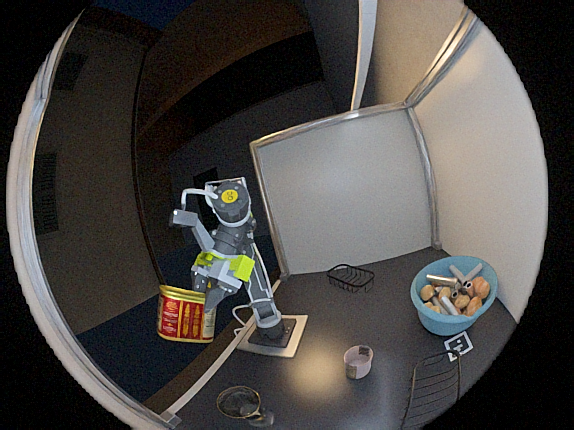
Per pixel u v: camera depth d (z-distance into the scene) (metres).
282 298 0.731
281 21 2.319
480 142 0.227
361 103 1.721
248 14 2.526
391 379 0.163
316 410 0.150
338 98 3.211
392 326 0.345
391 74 0.731
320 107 4.712
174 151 7.030
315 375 0.271
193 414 0.117
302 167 0.888
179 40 3.405
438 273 0.367
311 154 0.865
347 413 0.114
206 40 3.006
